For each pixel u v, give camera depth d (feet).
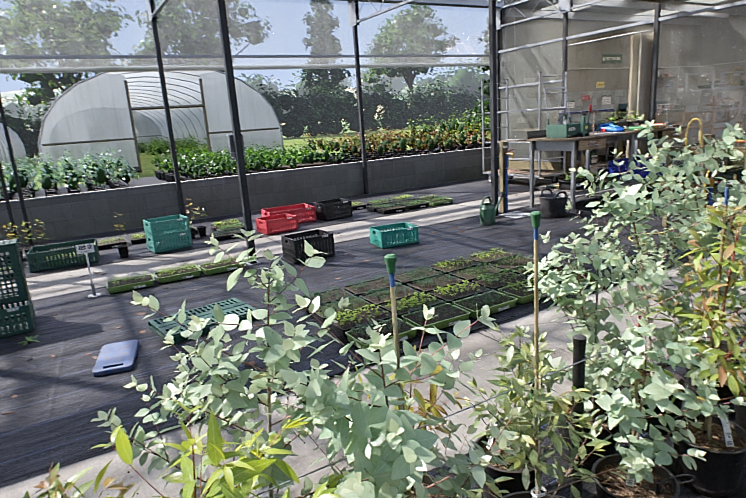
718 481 5.380
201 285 14.272
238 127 15.237
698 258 5.170
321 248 17.123
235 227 21.495
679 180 7.365
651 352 4.470
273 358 3.456
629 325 4.357
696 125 28.071
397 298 11.628
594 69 37.098
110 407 8.145
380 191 30.182
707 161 7.008
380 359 2.740
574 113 36.833
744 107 31.992
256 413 3.677
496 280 12.069
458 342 2.536
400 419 2.632
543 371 4.039
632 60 24.780
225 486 2.461
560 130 20.399
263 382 4.272
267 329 3.642
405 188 30.987
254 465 2.707
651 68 24.486
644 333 4.511
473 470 3.100
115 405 8.195
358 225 20.978
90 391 8.710
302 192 27.793
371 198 27.913
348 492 2.574
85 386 8.899
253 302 12.584
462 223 19.963
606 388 4.295
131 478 6.427
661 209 6.880
